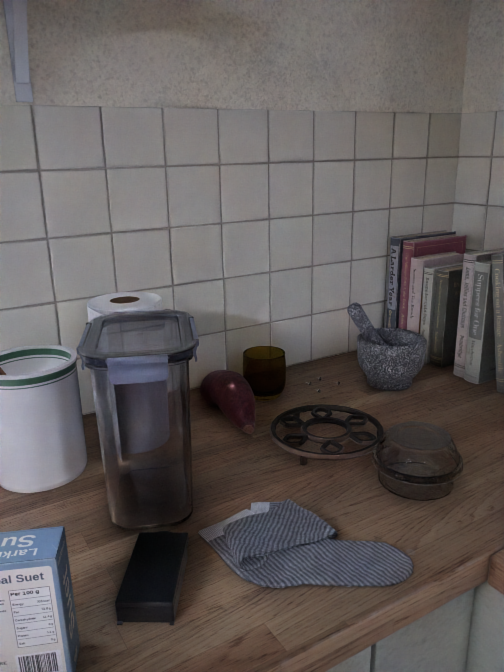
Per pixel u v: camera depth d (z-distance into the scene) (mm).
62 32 869
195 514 742
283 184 1121
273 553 662
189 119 994
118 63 921
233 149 1050
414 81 1234
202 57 987
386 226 1283
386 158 1238
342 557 653
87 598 606
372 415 1007
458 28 1260
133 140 954
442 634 738
